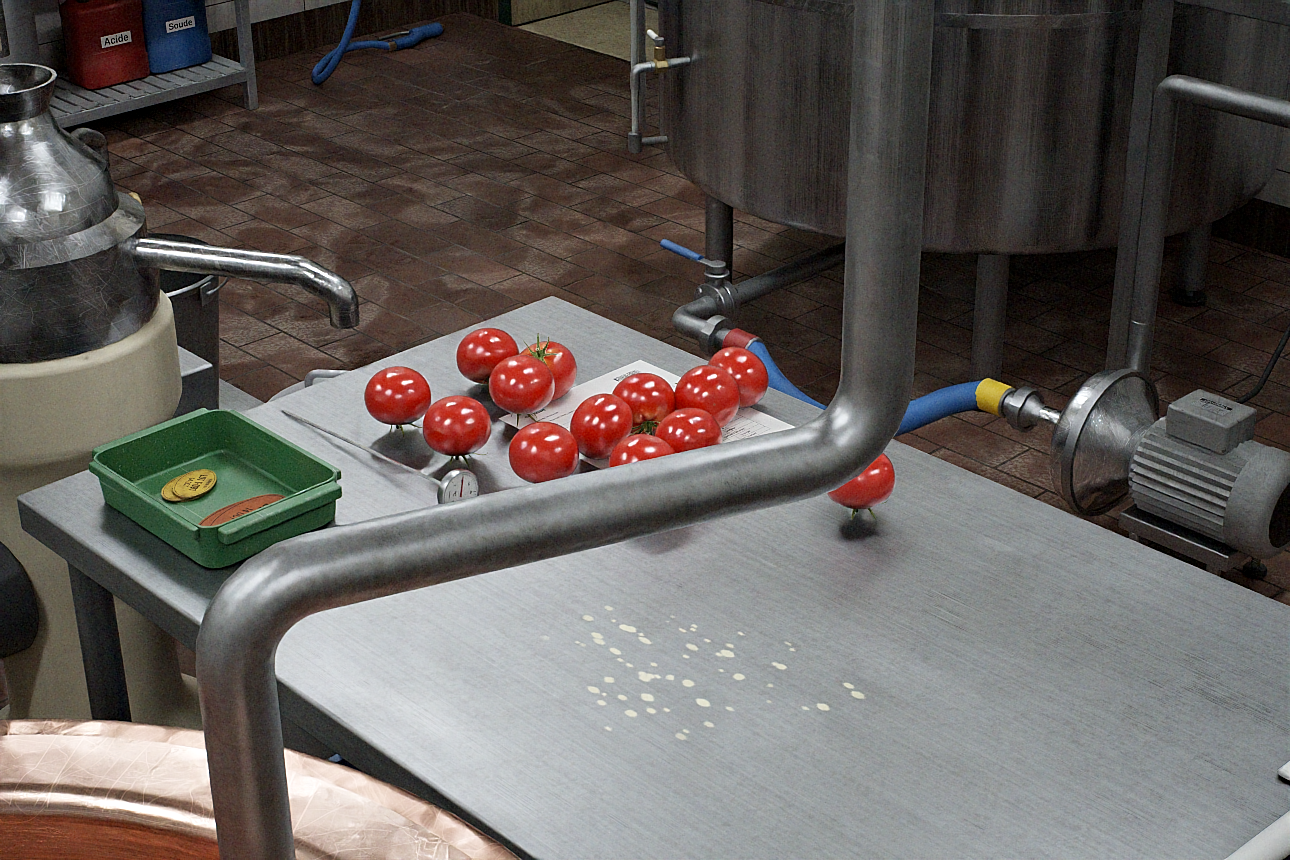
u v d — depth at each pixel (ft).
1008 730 5.506
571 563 6.308
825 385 13.445
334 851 3.403
